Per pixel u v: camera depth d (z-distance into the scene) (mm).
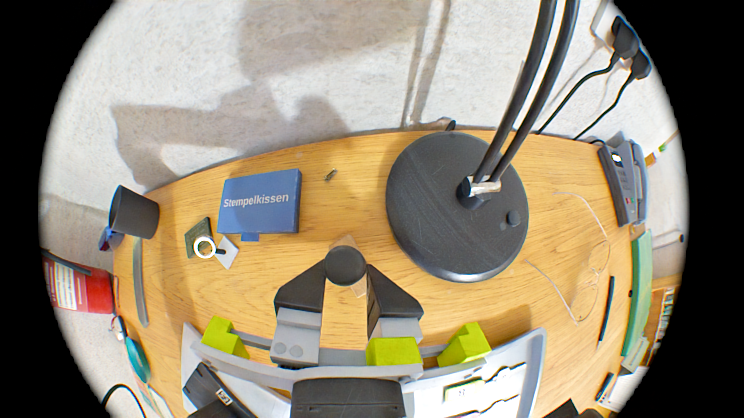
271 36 105
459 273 159
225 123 188
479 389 128
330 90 177
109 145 109
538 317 148
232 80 135
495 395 123
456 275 160
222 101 156
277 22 94
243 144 236
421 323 166
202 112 159
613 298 116
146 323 167
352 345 165
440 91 183
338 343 166
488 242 162
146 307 182
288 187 200
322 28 108
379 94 189
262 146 250
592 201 174
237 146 237
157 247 214
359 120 228
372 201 204
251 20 84
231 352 67
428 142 198
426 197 179
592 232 161
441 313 166
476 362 77
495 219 167
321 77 159
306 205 208
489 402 121
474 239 164
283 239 200
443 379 76
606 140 195
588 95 118
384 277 135
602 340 98
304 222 203
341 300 178
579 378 89
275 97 172
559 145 205
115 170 164
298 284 106
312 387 56
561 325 136
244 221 194
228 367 59
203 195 228
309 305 90
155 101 110
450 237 167
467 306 165
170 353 159
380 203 202
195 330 169
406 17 101
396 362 68
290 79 155
